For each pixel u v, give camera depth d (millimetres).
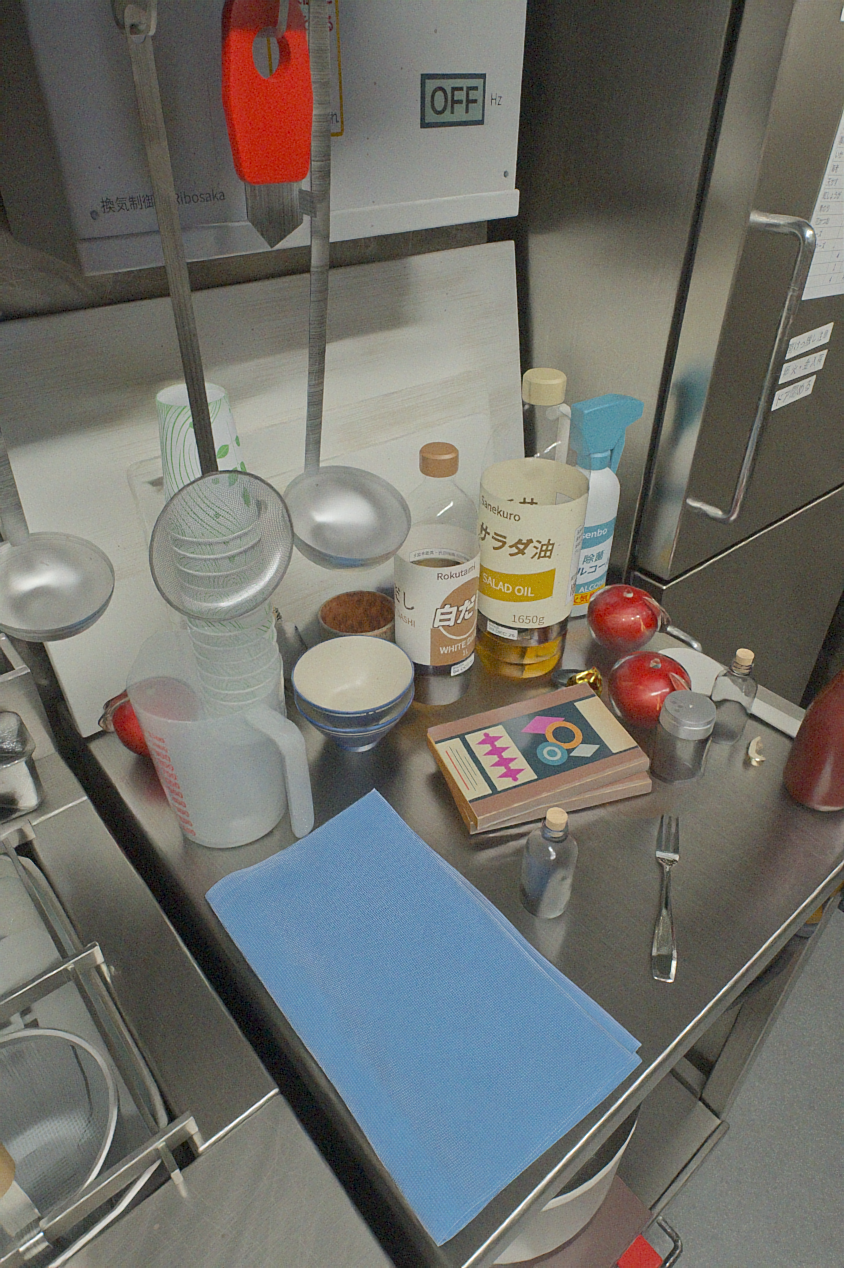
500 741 731
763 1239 1161
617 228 829
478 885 646
